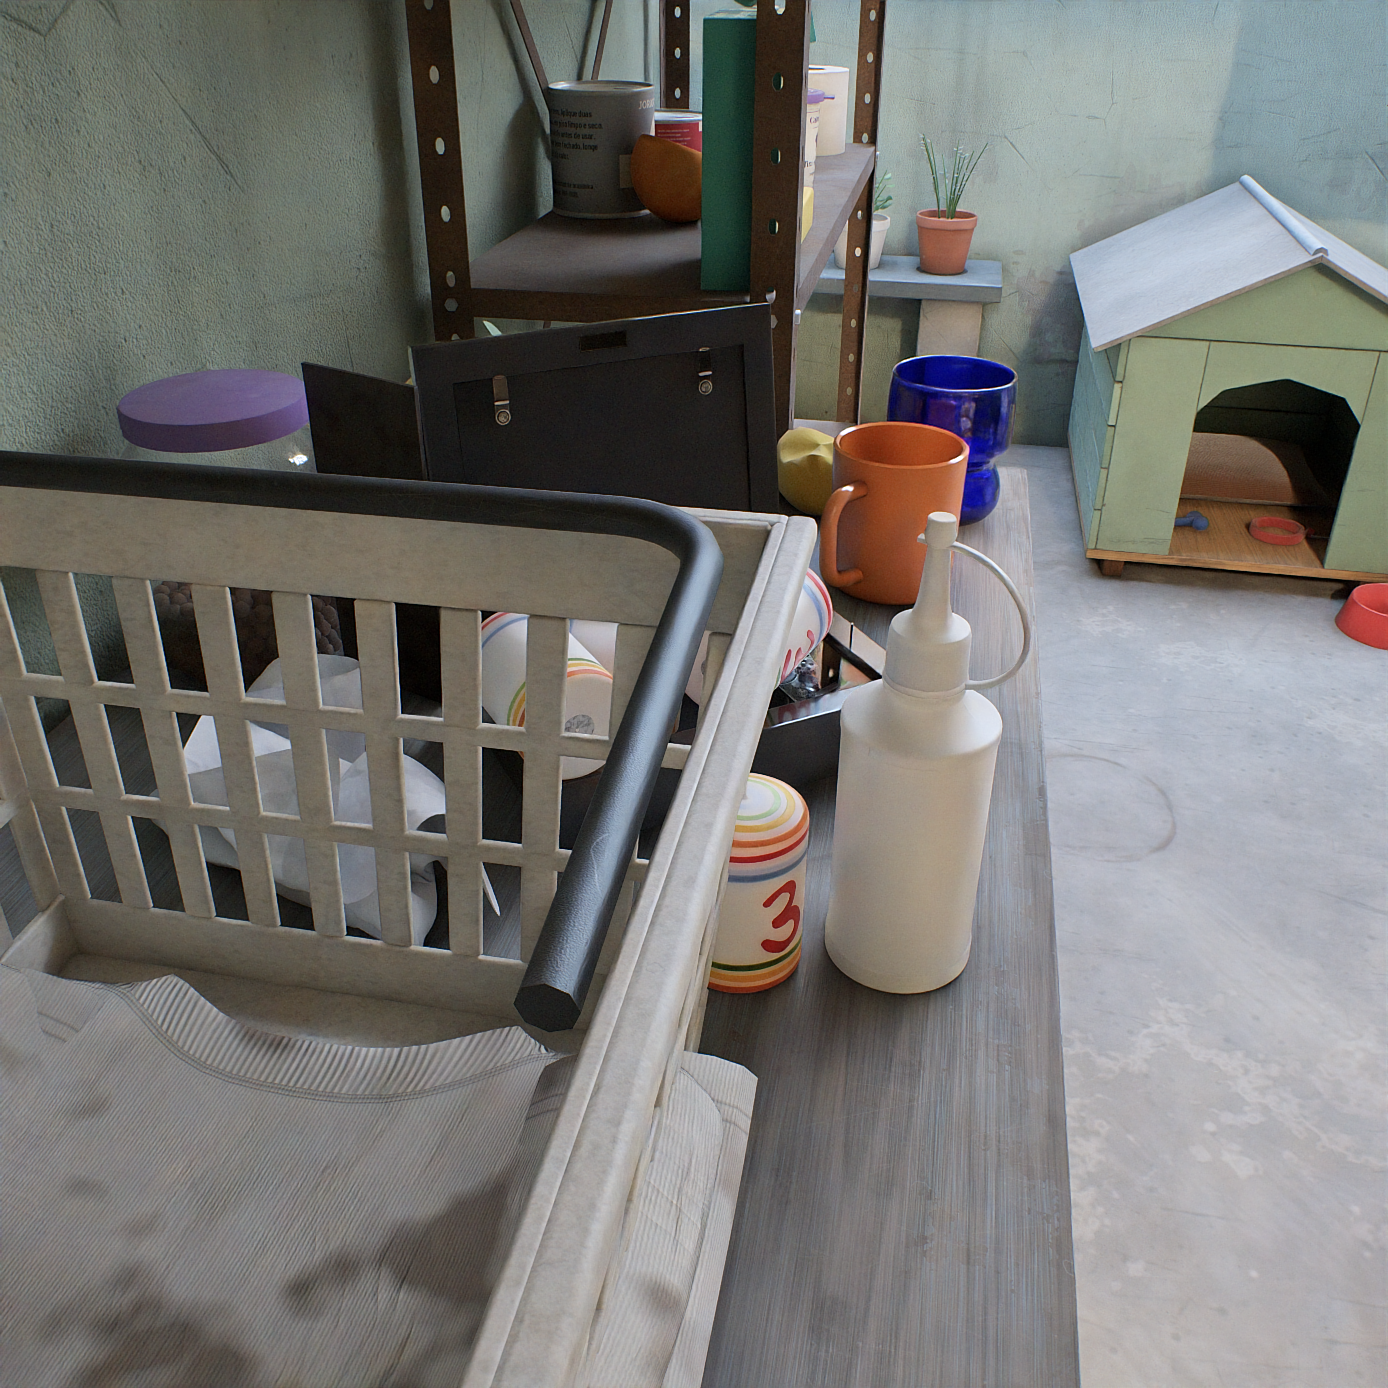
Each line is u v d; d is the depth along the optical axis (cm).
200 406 65.6
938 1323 38.8
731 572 40.4
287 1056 45.9
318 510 39.9
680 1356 34.2
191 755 54.1
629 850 25.8
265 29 82.3
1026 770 64.4
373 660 44.1
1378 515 252.6
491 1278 36.3
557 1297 17.3
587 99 127.3
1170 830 195.3
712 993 50.9
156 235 73.4
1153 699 228.4
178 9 73.0
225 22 77.8
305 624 44.1
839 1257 40.8
